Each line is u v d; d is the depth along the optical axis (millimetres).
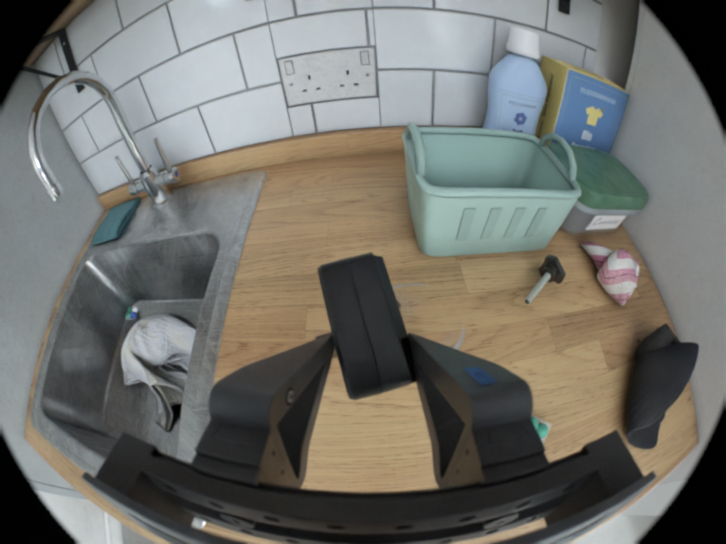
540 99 297
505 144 333
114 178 459
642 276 271
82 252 426
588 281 283
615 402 187
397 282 312
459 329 271
